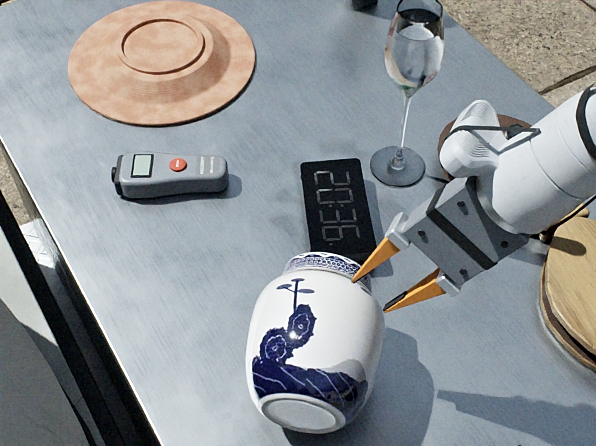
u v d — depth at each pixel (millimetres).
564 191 618
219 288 985
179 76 1176
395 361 926
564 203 625
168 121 1152
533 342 943
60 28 1286
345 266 858
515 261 1014
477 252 699
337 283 822
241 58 1236
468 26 2874
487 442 868
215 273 999
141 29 1240
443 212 690
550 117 618
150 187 1051
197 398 896
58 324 1012
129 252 1018
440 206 688
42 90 1198
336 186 1047
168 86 1171
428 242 715
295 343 785
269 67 1235
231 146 1132
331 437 869
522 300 978
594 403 897
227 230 1040
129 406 1295
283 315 805
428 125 1161
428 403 894
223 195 1077
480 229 685
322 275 828
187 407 889
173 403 892
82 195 1075
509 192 634
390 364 923
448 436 871
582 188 611
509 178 632
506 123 1125
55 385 729
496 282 994
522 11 2927
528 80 2702
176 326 952
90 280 991
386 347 937
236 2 1333
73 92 1197
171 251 1019
